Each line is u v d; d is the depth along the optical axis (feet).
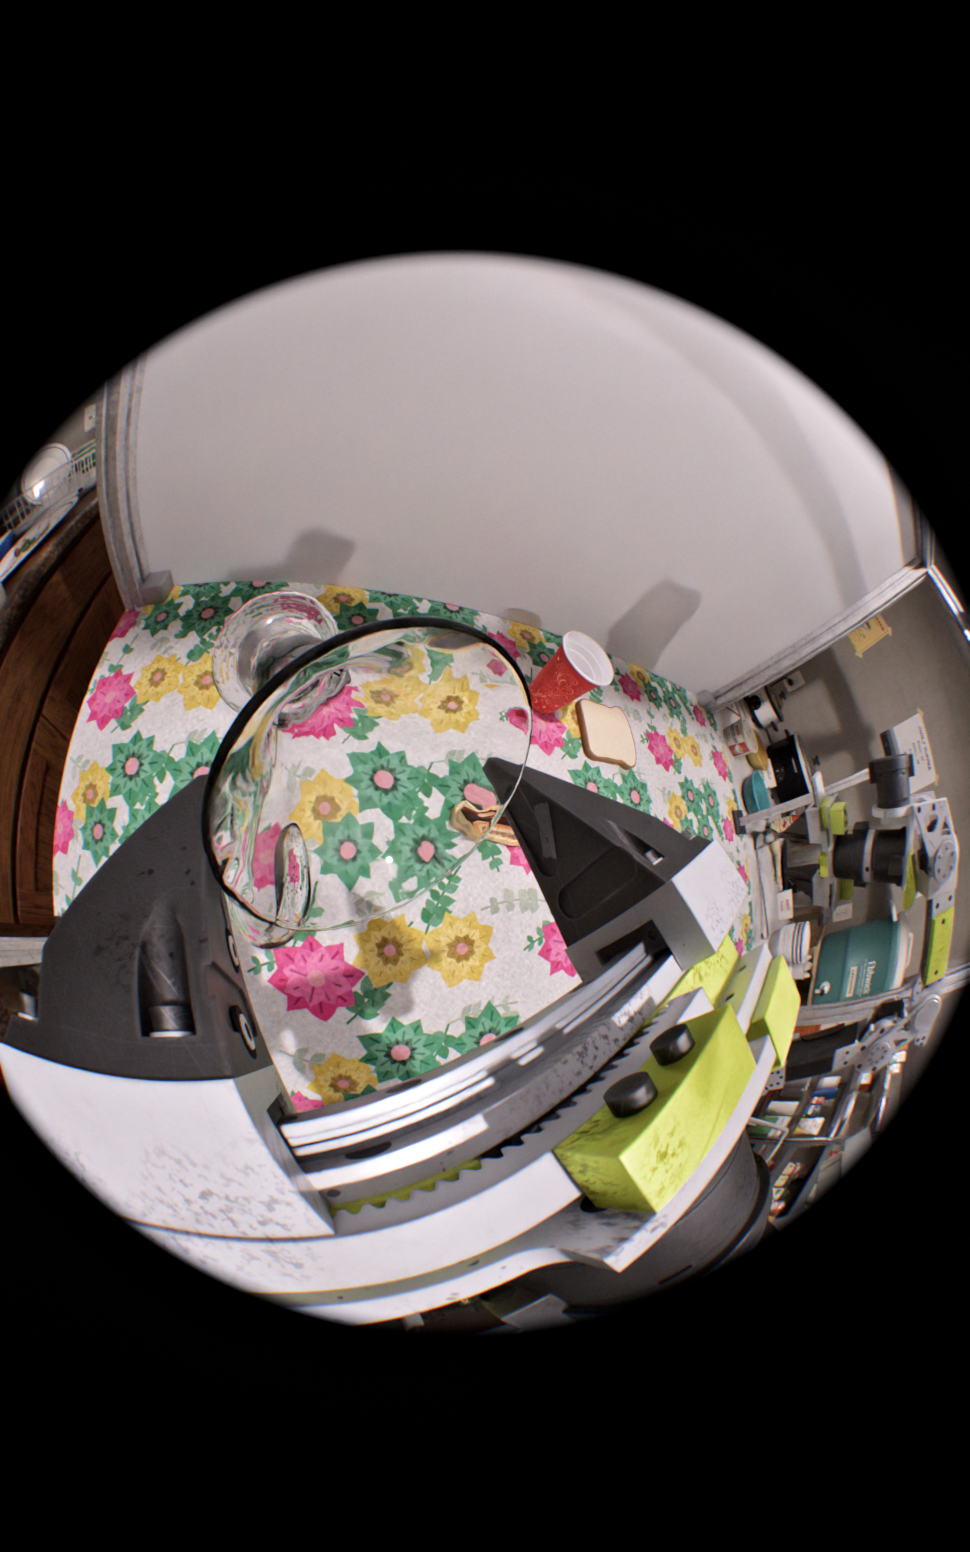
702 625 1.554
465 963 1.062
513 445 0.702
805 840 0.829
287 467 0.665
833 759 2.542
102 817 0.694
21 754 0.541
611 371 0.283
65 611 0.655
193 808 0.169
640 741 1.773
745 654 1.743
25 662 0.424
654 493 0.804
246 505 0.762
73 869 0.580
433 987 0.998
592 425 0.563
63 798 0.606
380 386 0.420
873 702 1.689
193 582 1.017
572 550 1.183
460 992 1.024
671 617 1.536
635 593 1.401
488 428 0.634
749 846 2.300
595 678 1.332
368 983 0.929
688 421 0.383
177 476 0.462
